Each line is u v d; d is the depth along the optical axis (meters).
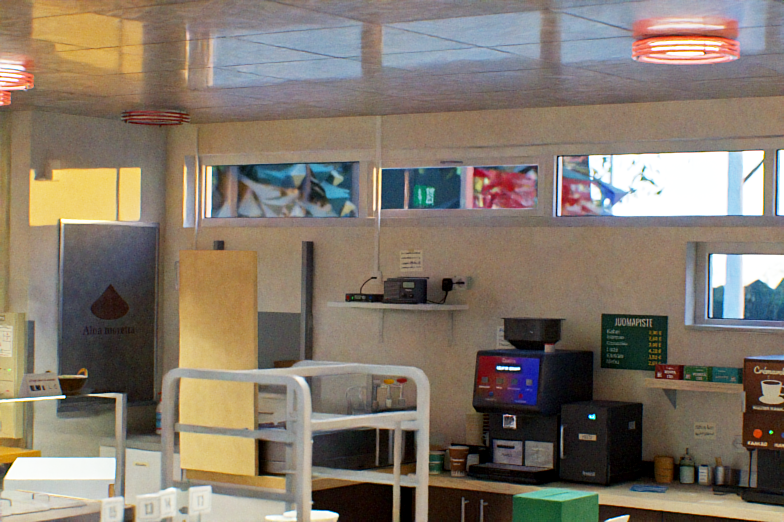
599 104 7.399
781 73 6.140
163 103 7.696
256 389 6.880
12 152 8.232
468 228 7.810
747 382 6.500
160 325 8.909
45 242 8.240
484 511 7.045
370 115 8.128
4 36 5.488
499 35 5.267
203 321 7.019
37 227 8.196
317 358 8.320
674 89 6.739
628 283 7.323
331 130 8.284
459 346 7.832
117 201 8.638
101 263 8.542
